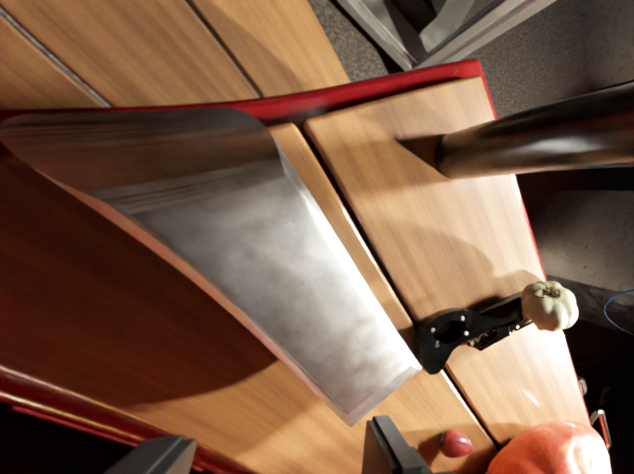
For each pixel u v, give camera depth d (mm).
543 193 1377
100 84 267
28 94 251
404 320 209
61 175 81
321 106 157
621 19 1193
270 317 111
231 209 97
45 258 108
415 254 204
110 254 115
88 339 116
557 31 1213
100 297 115
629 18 1172
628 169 1837
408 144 183
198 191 92
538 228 1318
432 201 204
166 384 131
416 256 205
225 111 105
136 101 278
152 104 283
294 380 165
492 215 243
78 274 112
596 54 1331
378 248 186
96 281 114
